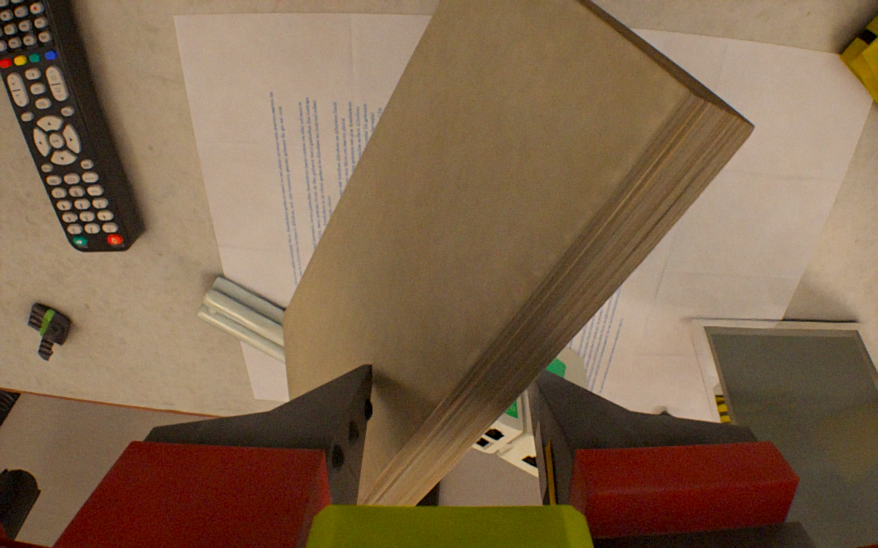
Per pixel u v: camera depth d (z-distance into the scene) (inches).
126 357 16.92
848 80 10.74
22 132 11.72
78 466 42.41
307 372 8.20
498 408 5.68
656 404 16.65
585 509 3.50
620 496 3.45
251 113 12.11
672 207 4.25
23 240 14.52
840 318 14.41
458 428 5.71
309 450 3.88
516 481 43.44
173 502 3.35
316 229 13.75
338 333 7.46
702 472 3.55
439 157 5.97
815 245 13.13
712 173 4.11
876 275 13.52
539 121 4.67
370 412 5.80
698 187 4.18
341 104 11.89
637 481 3.51
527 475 43.91
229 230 13.92
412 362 5.75
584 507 3.52
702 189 4.21
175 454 3.80
